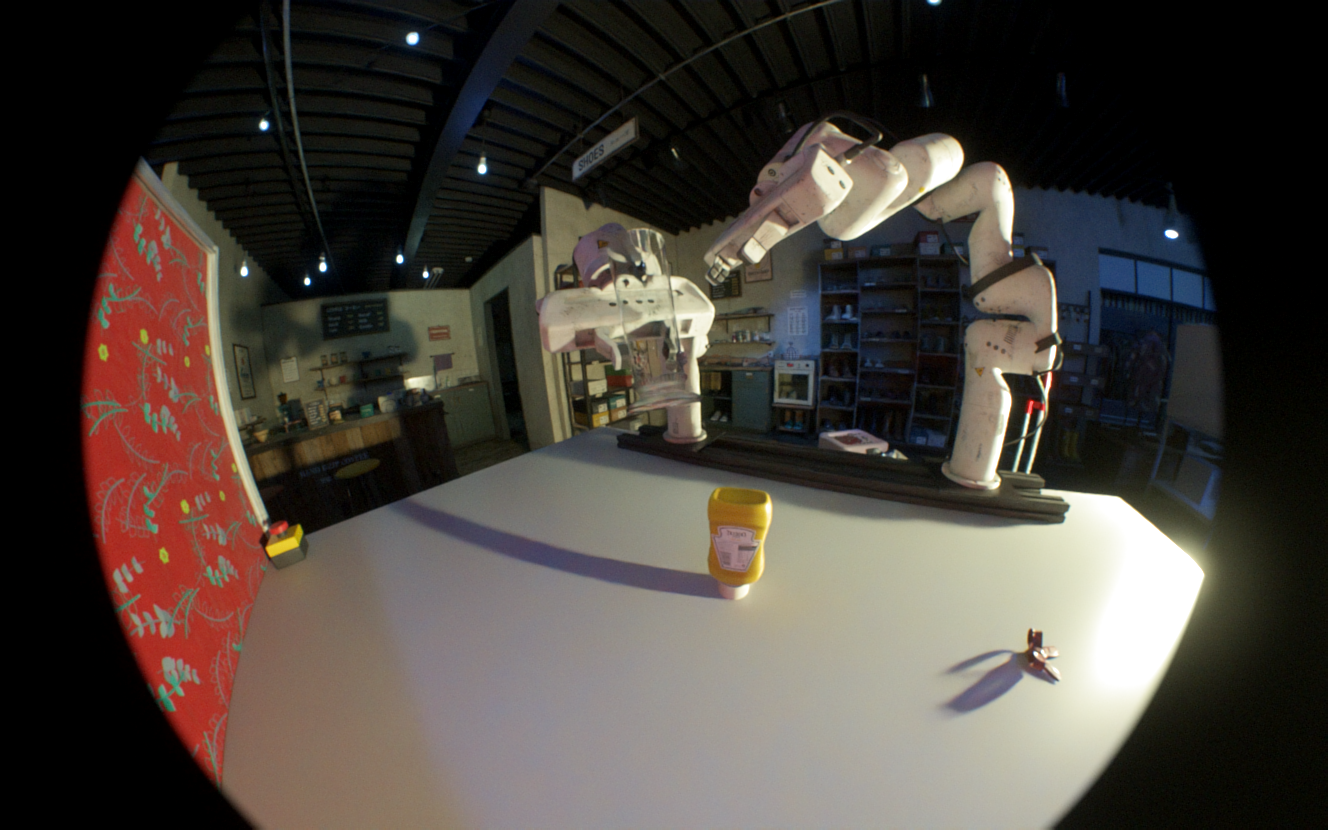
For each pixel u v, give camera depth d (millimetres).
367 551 374
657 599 325
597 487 639
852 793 87
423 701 165
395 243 2549
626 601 324
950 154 215
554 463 794
